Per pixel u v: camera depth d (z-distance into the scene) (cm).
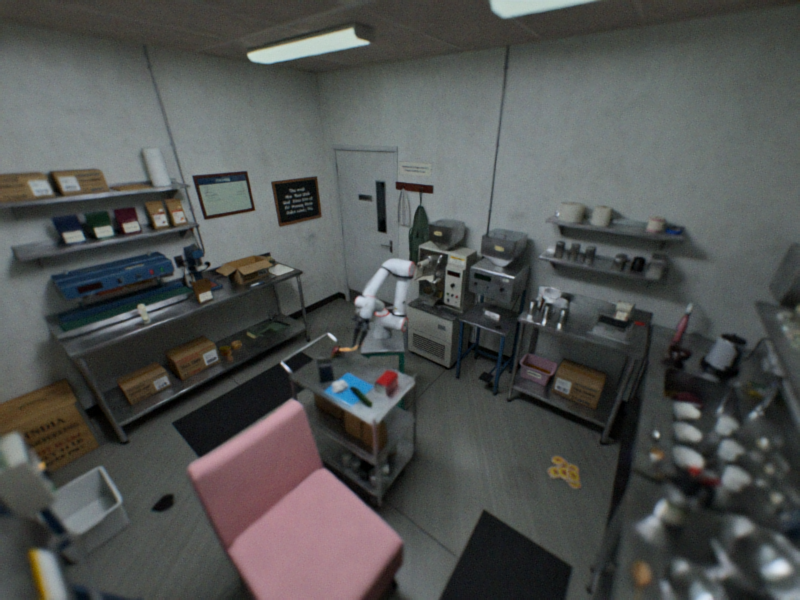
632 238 243.9
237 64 302.4
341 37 206.5
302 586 140.2
